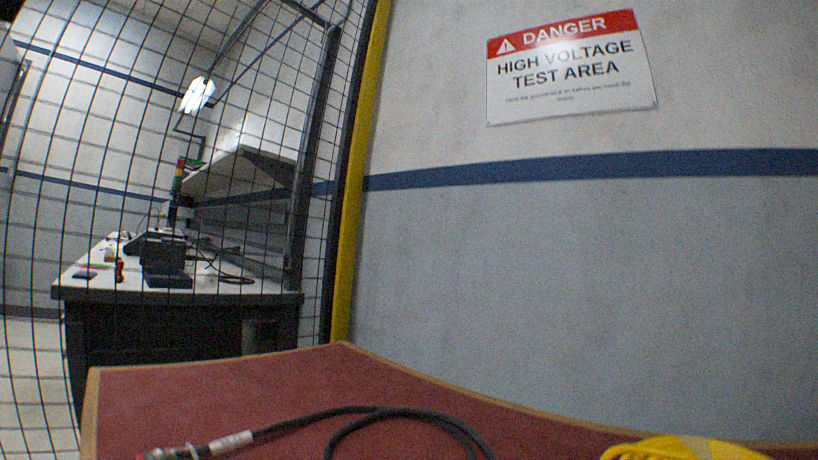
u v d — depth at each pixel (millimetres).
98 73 1611
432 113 709
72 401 375
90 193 1676
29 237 1209
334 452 262
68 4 1201
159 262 834
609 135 448
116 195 1878
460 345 570
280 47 1543
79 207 1595
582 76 485
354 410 354
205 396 306
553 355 454
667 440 216
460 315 582
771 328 231
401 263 698
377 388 442
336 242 730
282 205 971
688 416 286
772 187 257
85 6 1344
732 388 252
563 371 437
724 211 311
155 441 188
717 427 249
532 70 553
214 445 203
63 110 1400
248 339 1202
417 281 661
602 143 455
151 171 2146
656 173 390
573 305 450
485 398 433
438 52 729
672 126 376
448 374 574
